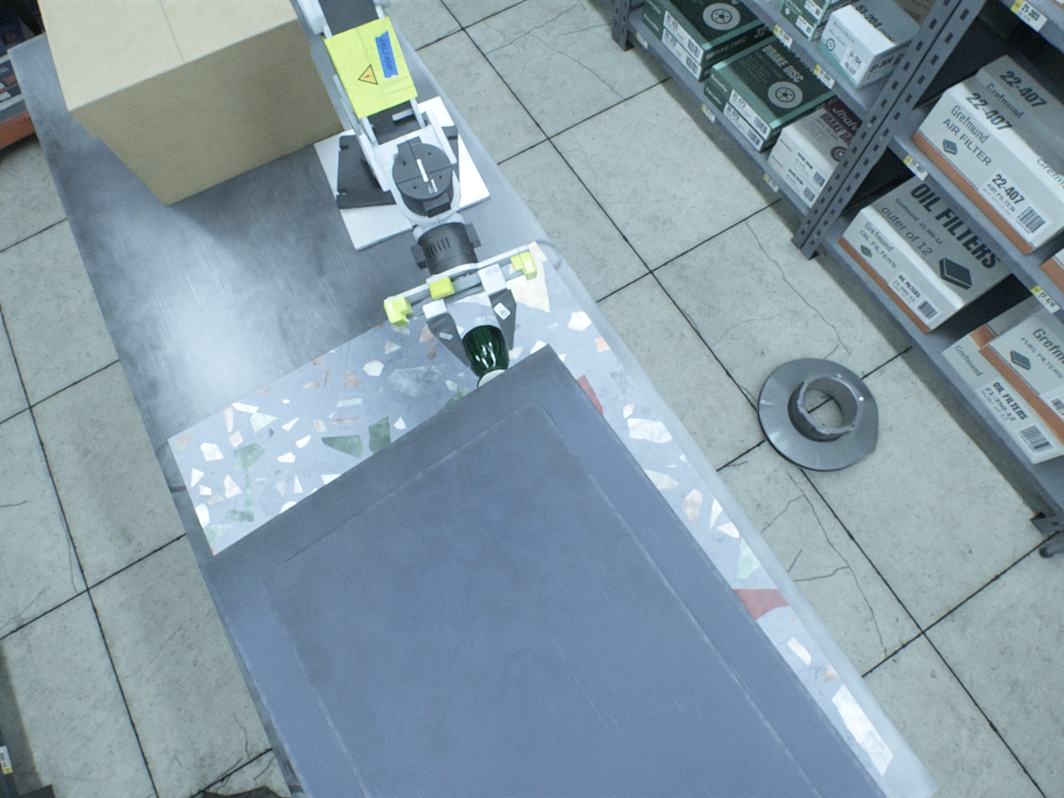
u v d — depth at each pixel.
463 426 0.531
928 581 1.549
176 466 0.782
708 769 0.437
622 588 0.481
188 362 0.830
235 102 0.826
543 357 0.550
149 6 0.781
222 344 0.837
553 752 0.445
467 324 0.833
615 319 1.821
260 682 0.469
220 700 1.513
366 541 0.499
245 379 0.818
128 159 0.822
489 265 0.656
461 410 0.536
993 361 1.470
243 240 0.891
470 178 0.903
